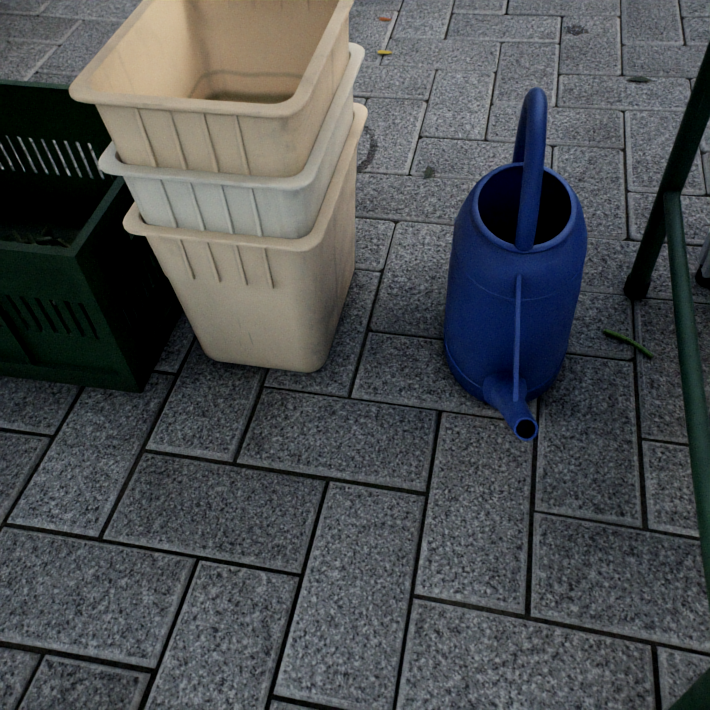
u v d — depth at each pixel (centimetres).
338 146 74.8
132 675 64.6
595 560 69.1
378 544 71.3
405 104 124.5
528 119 64.2
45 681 64.8
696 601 66.2
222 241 68.0
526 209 64.0
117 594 69.5
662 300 91.0
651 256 85.9
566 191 75.9
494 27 140.7
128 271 80.7
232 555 71.5
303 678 63.5
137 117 60.2
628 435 78.1
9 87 91.1
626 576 68.0
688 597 66.5
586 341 87.1
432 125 119.8
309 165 63.2
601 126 116.7
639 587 67.2
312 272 72.0
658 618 65.4
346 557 70.6
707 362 84.1
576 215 69.8
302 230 67.6
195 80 79.2
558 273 68.0
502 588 67.8
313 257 70.6
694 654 63.5
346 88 71.4
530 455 77.3
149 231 69.4
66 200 104.2
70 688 64.3
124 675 64.6
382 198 107.7
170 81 73.9
